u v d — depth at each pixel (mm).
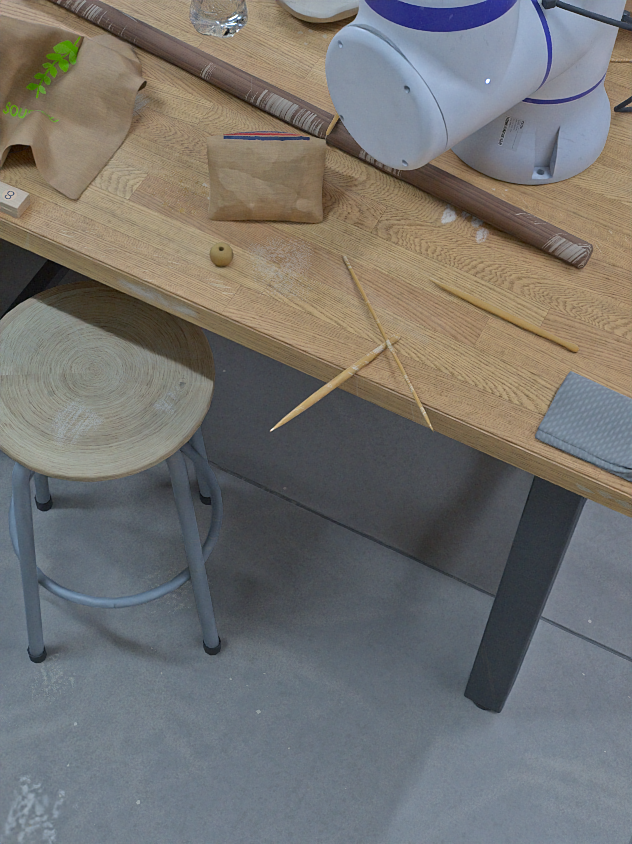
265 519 2301
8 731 2090
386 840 2025
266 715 2119
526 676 2170
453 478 2357
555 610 2232
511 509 2329
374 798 2057
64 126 1659
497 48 1377
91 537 2270
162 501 2311
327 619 2208
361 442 2388
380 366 1493
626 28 1450
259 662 2165
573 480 1445
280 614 2210
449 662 2177
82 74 1650
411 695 2146
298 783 2065
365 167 1646
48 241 1573
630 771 2094
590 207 1626
